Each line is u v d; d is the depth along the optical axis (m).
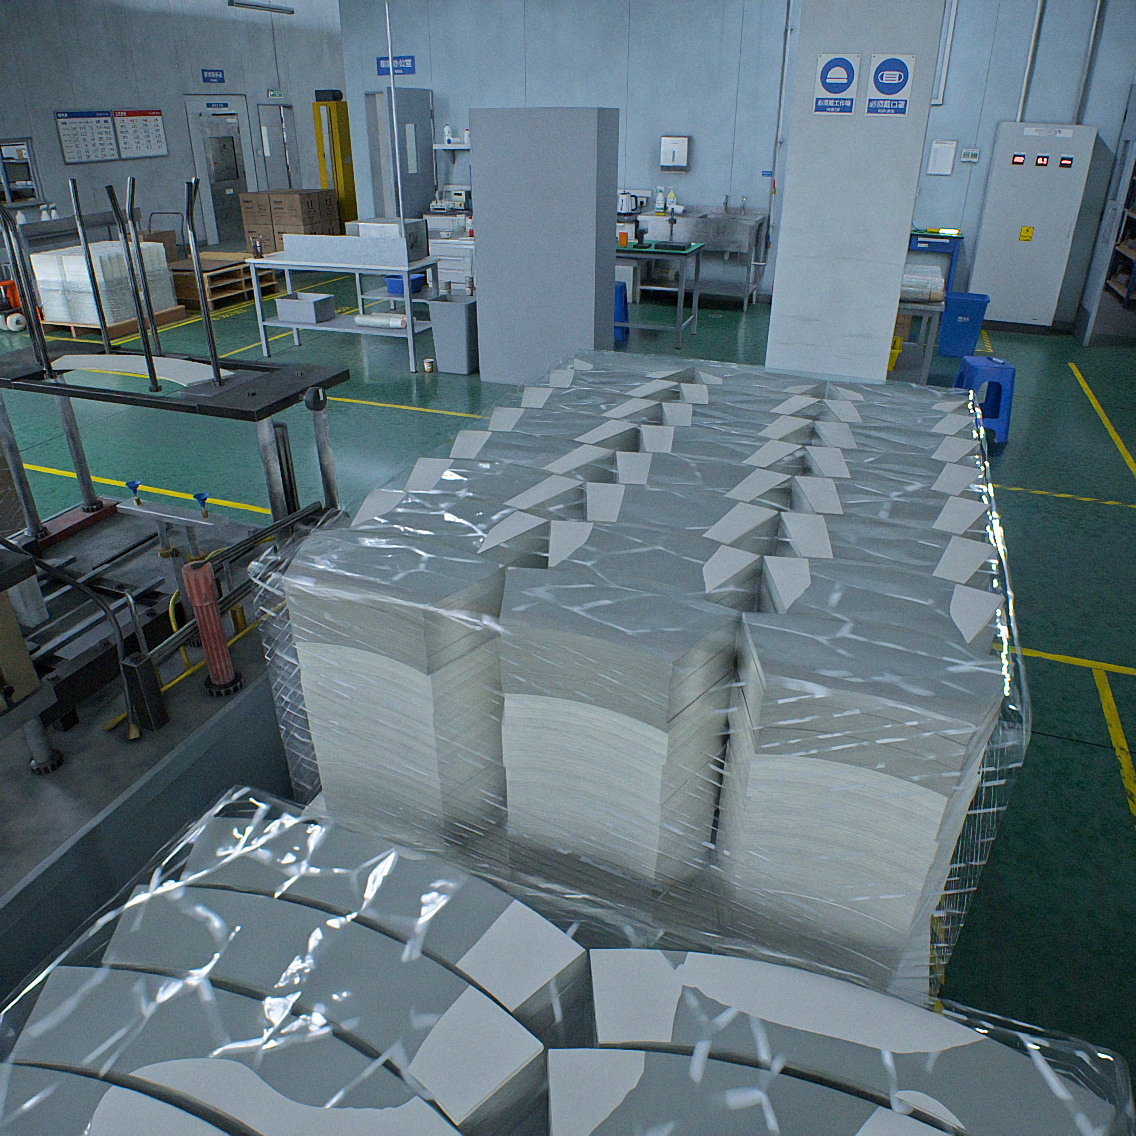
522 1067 0.637
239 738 1.303
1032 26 6.999
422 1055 0.646
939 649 0.839
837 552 1.026
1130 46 6.799
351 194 11.810
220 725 1.252
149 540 1.767
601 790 0.954
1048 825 2.338
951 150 7.662
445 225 9.245
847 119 3.978
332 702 1.046
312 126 15.129
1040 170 7.207
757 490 1.192
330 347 7.222
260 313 6.750
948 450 1.342
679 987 0.700
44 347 1.463
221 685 1.301
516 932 0.749
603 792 0.954
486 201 5.636
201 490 4.464
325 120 11.238
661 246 6.882
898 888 0.852
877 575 0.975
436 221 9.262
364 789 1.112
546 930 0.750
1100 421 5.553
